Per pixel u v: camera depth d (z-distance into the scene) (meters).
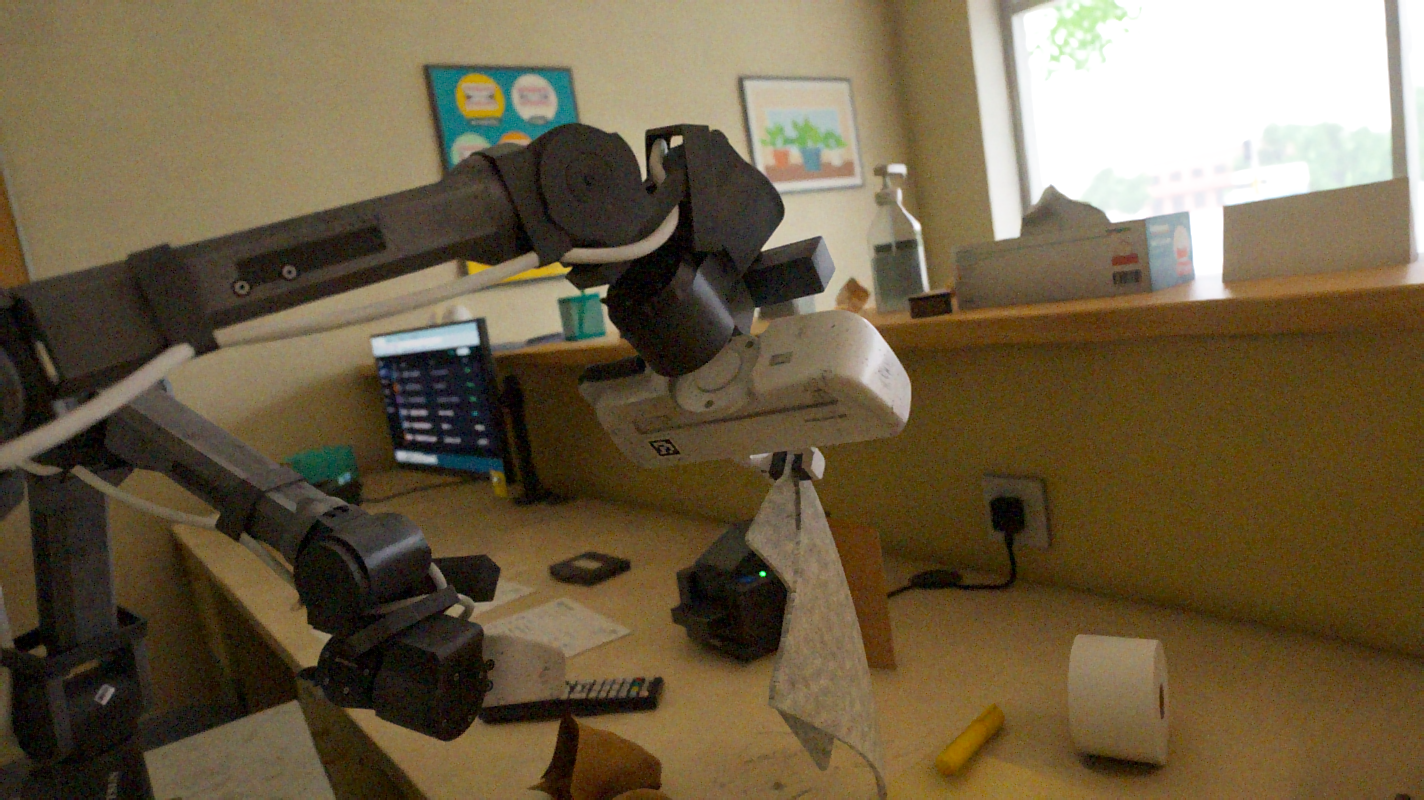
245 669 2.110
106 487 0.643
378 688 0.591
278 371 2.573
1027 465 1.049
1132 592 0.976
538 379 2.019
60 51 2.256
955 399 1.113
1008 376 1.045
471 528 1.815
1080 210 0.978
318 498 0.620
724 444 0.567
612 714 0.906
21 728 0.736
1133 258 0.893
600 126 3.228
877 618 0.904
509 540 1.671
